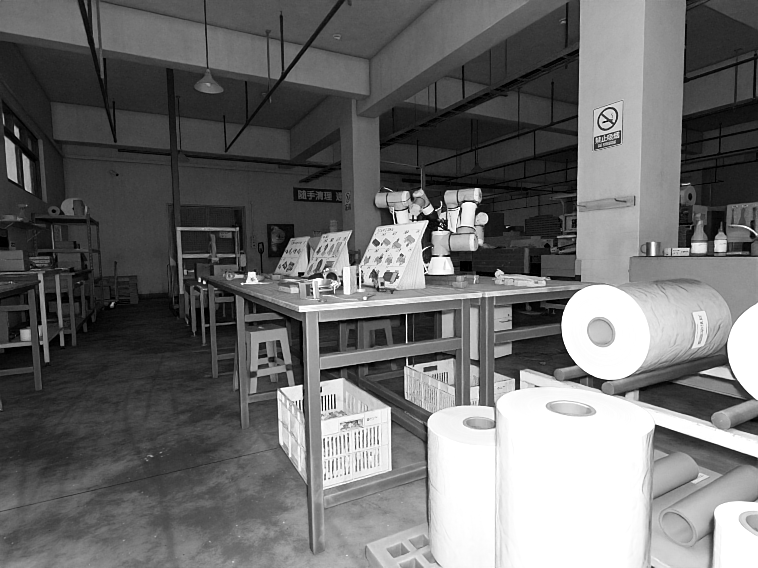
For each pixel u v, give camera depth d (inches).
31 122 258.99
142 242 389.09
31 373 143.60
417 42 216.02
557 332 73.17
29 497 68.67
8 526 61.29
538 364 143.05
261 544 56.47
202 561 53.53
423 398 94.19
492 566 41.54
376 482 57.99
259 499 66.90
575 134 358.78
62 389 125.31
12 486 72.11
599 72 127.29
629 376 48.78
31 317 122.90
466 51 192.76
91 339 202.09
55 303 255.66
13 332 164.88
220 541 57.22
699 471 59.72
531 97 324.62
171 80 256.03
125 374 140.20
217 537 58.04
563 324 55.24
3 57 210.38
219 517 62.48
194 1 198.25
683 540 45.19
